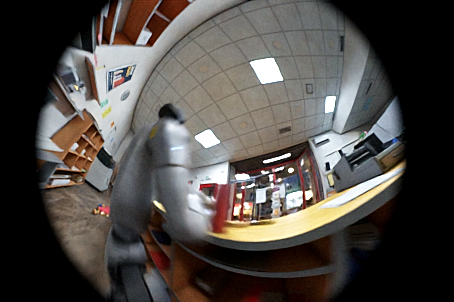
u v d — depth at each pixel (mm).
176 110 306
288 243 53
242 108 1980
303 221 104
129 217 63
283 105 1603
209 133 2738
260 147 2935
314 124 1538
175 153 132
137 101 1607
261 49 615
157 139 124
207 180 3758
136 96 1291
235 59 990
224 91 1690
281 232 106
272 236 102
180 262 117
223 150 3300
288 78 961
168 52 658
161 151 121
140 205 100
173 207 95
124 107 1012
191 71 1266
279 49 439
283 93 1347
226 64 1125
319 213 79
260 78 1248
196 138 2971
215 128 2579
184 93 1746
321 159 1355
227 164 3687
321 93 647
